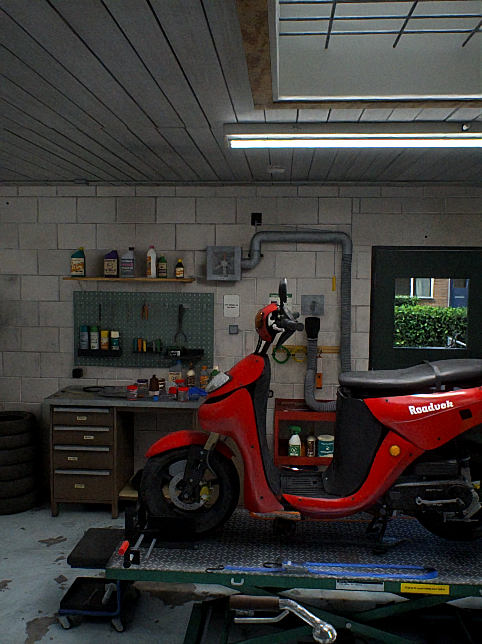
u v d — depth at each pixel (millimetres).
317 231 4596
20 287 4804
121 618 3013
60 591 3377
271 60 1810
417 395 2587
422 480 2630
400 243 4559
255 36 1601
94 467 4335
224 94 2204
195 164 3663
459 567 2596
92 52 1809
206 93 2194
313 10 2191
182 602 3279
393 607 2622
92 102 2334
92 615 3000
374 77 2196
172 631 3014
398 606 2620
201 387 4640
